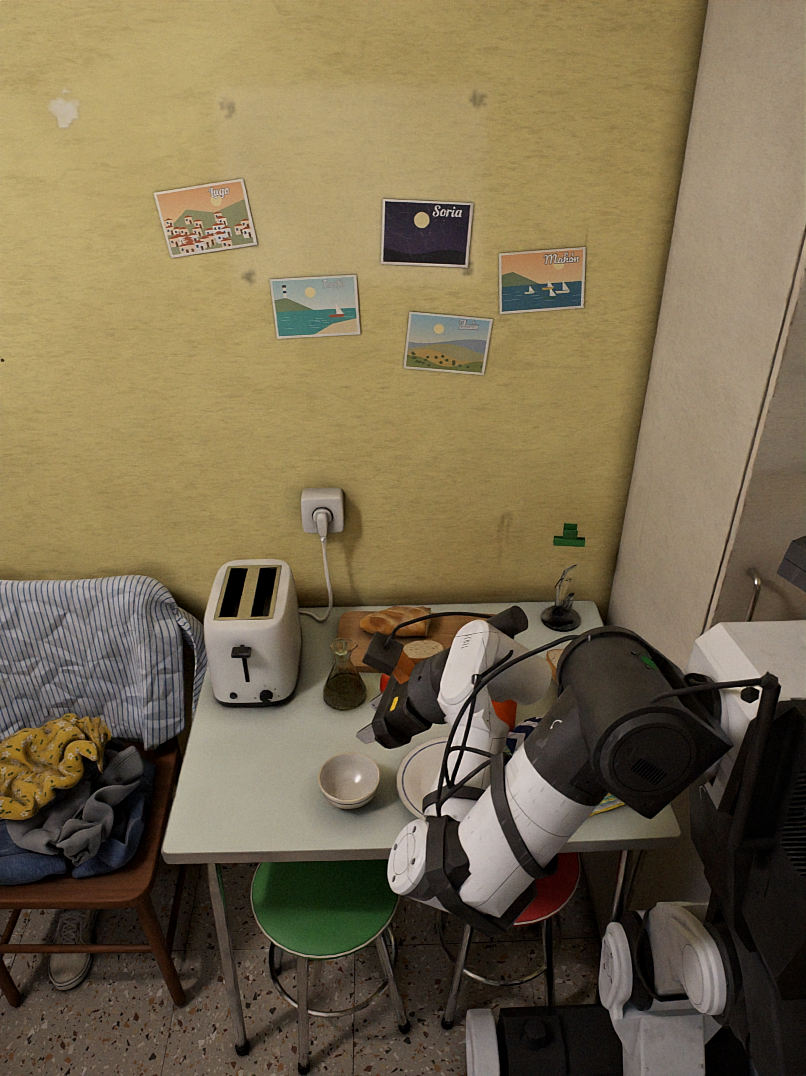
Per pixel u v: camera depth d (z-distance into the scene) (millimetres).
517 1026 1461
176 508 1569
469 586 1700
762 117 965
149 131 1192
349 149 1217
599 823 1227
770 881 680
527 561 1668
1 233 1267
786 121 907
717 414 1137
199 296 1338
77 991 1719
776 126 931
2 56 1126
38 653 1607
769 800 683
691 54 1154
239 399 1445
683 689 624
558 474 1554
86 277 1312
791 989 684
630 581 1565
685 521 1271
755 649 723
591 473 1555
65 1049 1614
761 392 1000
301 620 1654
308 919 1400
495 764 767
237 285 1330
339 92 1172
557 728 713
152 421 1463
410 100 1181
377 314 1366
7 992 1640
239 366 1410
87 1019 1668
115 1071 1580
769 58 938
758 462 1029
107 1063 1593
